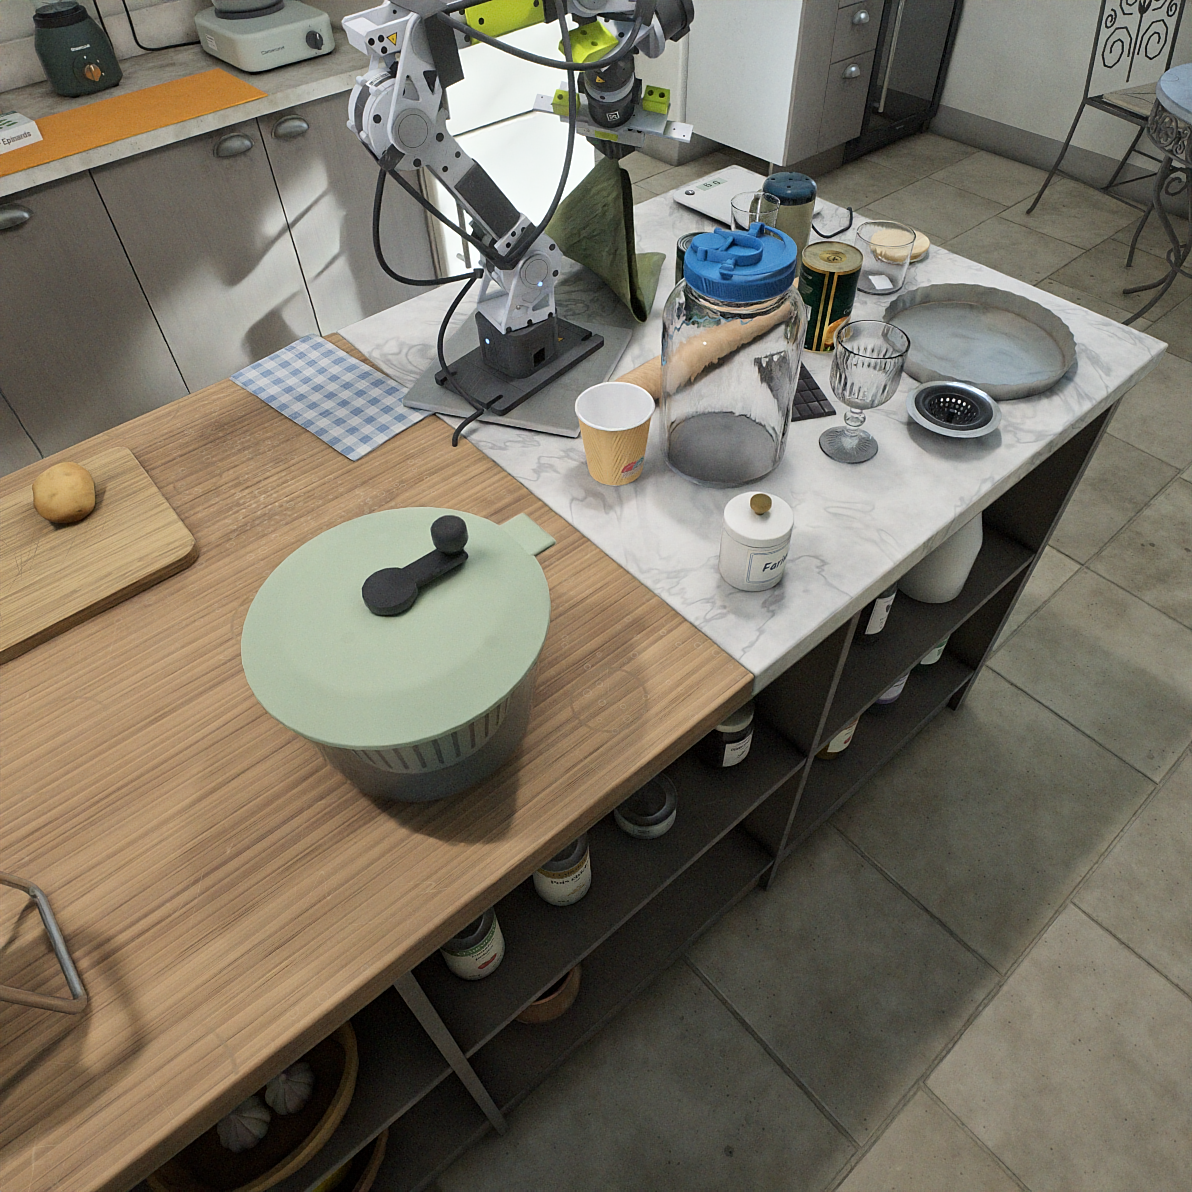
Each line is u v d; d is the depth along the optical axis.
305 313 2.390
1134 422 2.474
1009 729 1.800
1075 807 1.675
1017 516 1.452
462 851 0.704
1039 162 3.655
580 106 1.029
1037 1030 1.408
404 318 1.264
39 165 1.746
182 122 1.877
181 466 1.052
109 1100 0.586
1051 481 1.366
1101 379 1.108
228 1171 0.891
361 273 2.433
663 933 1.396
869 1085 1.366
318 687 0.629
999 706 1.840
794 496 0.976
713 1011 1.451
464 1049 0.973
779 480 0.995
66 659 0.853
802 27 3.001
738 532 0.830
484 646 0.649
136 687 0.827
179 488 1.024
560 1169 1.304
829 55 3.170
